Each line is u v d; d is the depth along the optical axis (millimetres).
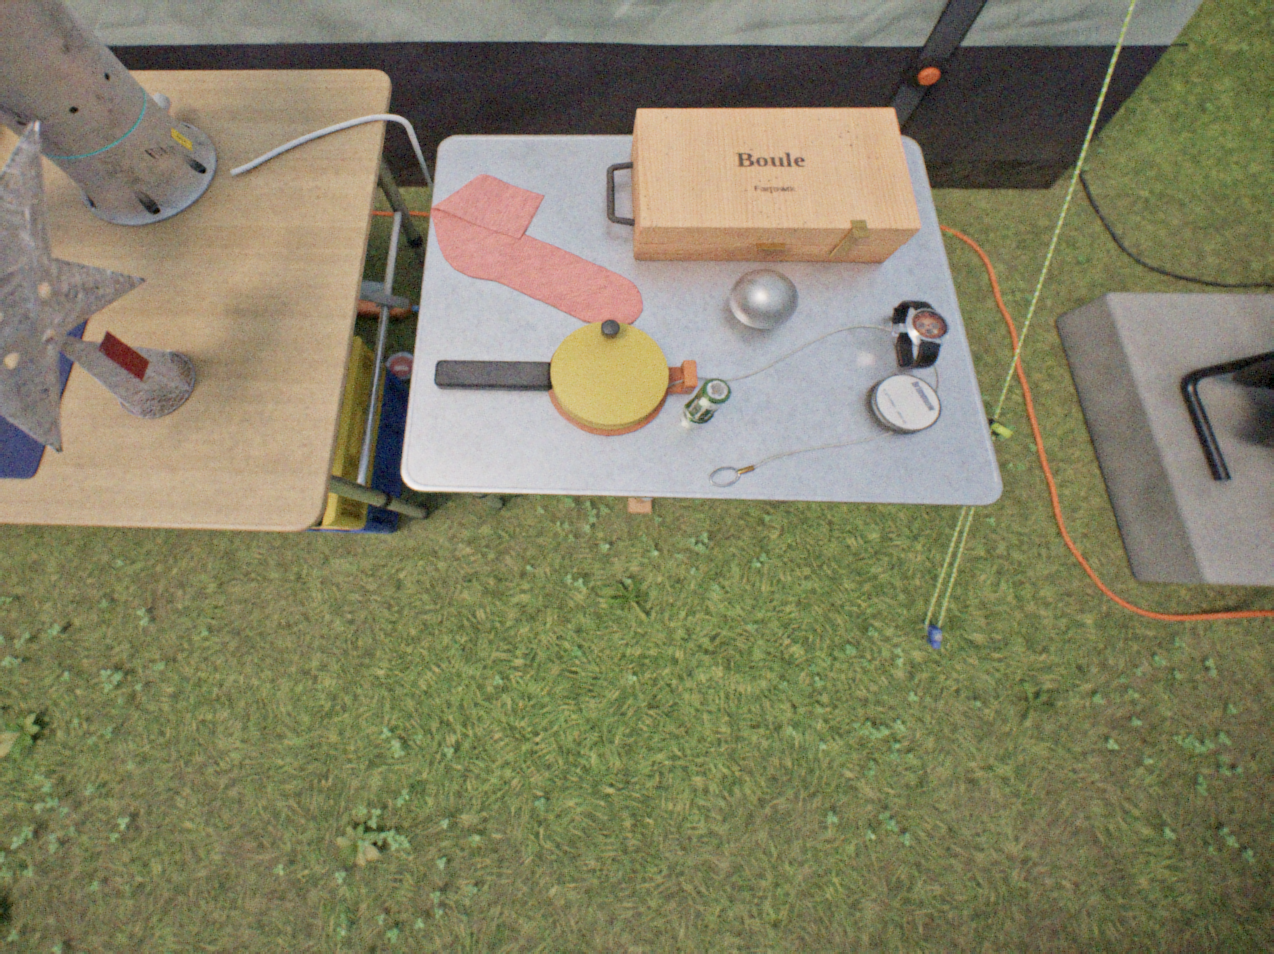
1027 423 1328
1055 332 1403
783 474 715
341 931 1048
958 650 1172
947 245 1497
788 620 1202
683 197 757
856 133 784
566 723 1151
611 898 1051
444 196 879
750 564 1243
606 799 1104
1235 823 1058
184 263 762
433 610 1232
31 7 556
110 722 1179
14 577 1286
